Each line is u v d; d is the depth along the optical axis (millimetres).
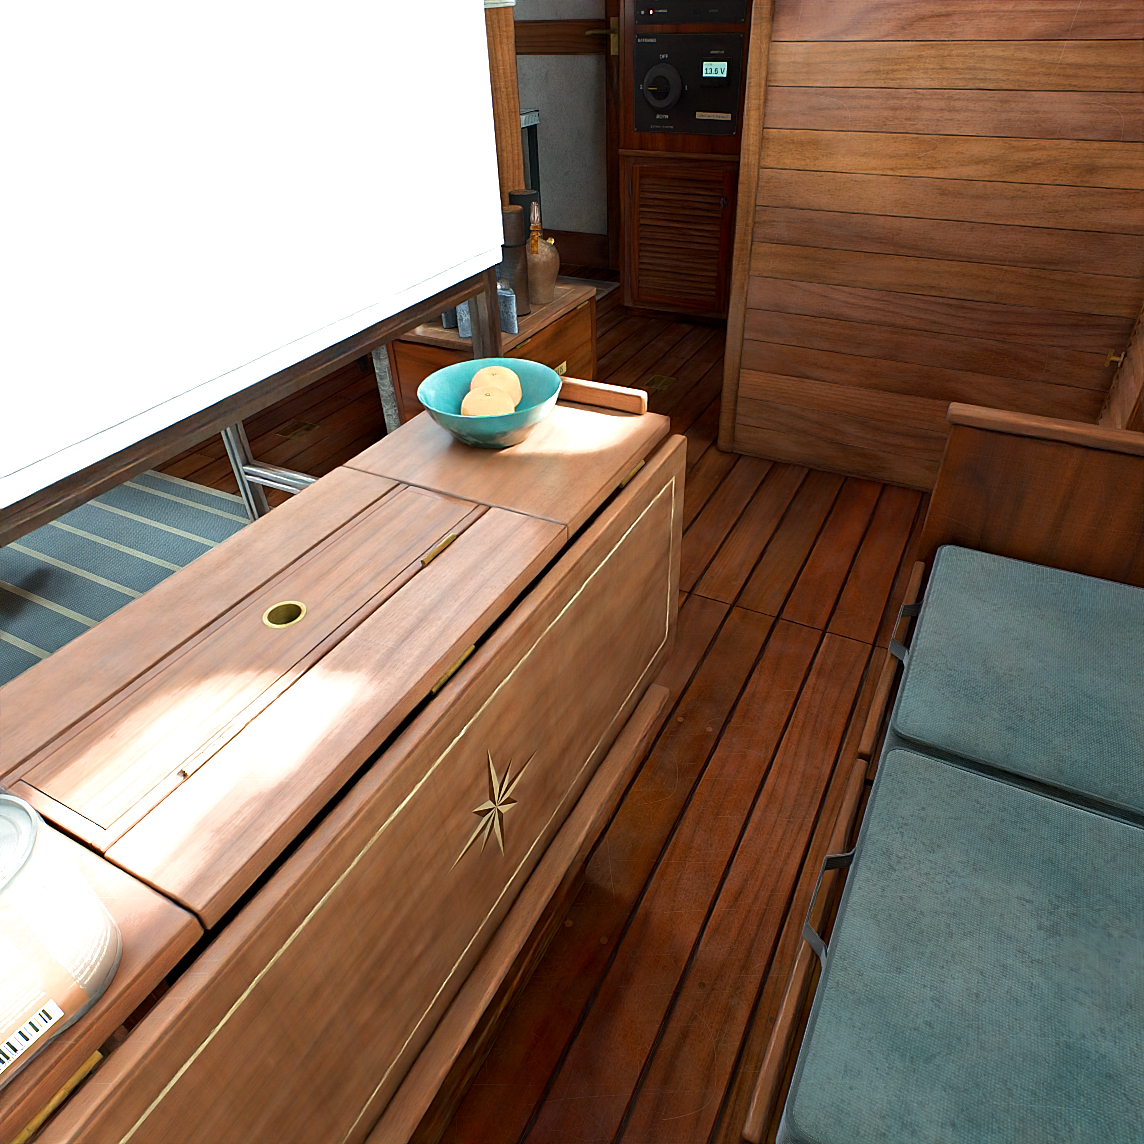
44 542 2154
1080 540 1199
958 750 948
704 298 3228
